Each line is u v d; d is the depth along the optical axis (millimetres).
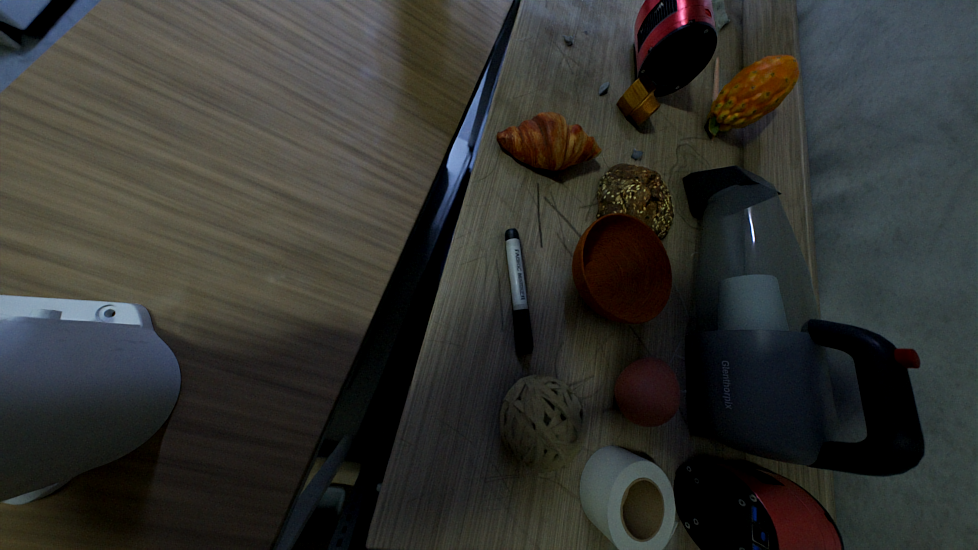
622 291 300
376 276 341
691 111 423
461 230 267
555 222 305
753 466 328
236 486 267
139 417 236
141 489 246
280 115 337
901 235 281
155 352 254
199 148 304
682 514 280
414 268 951
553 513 249
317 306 315
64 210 261
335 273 327
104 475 241
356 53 382
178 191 292
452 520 222
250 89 331
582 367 285
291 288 310
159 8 315
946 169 266
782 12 454
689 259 365
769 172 403
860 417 273
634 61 399
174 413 262
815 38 410
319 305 316
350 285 330
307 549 772
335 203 340
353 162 356
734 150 443
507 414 212
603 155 346
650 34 340
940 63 288
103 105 284
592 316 300
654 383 245
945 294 247
